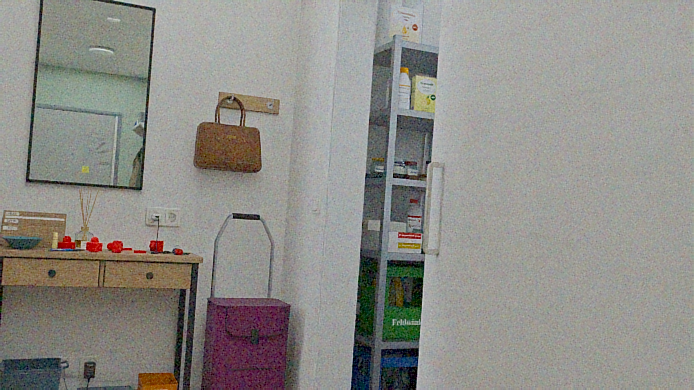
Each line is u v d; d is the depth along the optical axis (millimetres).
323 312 2800
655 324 1211
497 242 1649
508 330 1587
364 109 2868
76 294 2904
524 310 1540
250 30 3201
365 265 3251
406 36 3242
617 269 1300
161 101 3040
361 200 2865
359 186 2861
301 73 3223
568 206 1434
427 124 3282
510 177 1621
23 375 2589
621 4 1339
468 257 1757
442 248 1874
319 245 2832
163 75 3043
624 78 1318
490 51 1733
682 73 1197
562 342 1421
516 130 1613
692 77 1177
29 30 2824
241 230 3191
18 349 2816
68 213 2889
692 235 1155
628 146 1297
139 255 2728
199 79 3107
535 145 1546
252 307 2843
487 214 1695
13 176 2804
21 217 2794
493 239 1665
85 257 2647
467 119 1807
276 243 3260
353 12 2844
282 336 2912
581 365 1367
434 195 1933
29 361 2774
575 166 1424
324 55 2962
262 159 3229
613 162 1329
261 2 3222
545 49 1538
